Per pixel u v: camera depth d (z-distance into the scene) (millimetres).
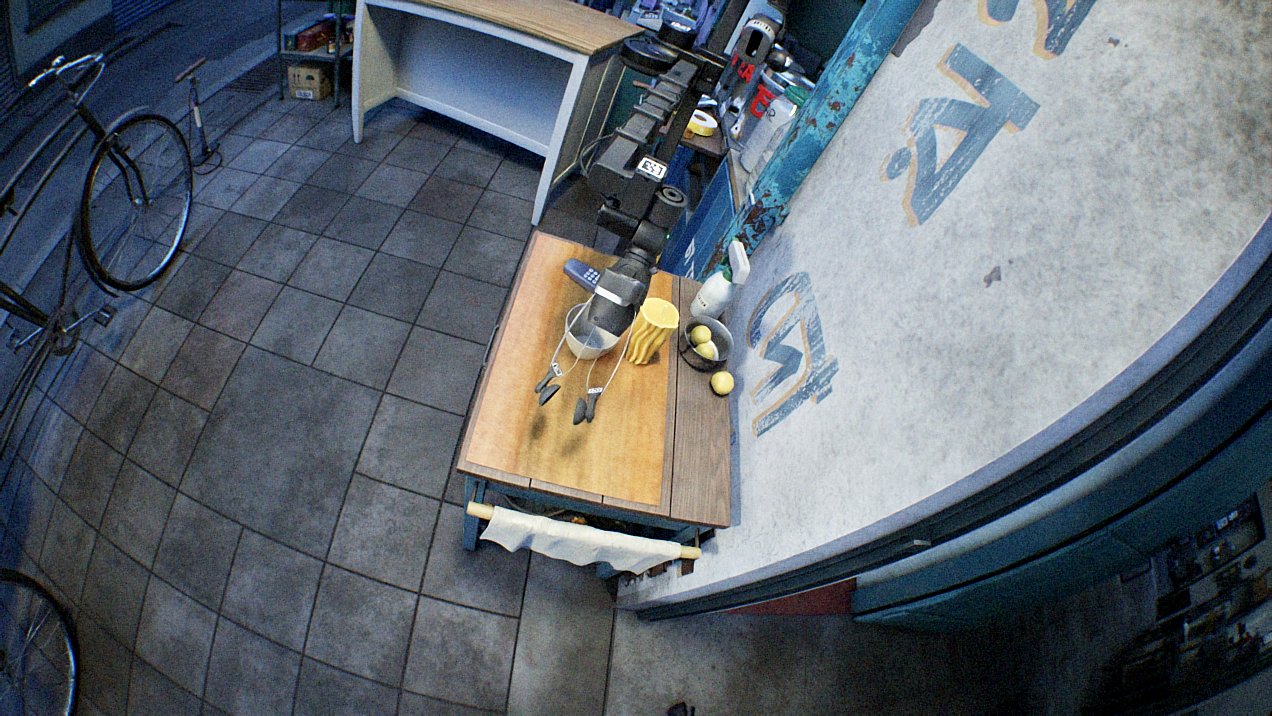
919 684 1343
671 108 705
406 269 1727
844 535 527
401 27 1787
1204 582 1724
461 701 967
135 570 715
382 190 1928
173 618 715
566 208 2257
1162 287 184
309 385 1322
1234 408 327
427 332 1605
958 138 463
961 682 1380
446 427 1432
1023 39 332
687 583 899
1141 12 143
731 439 925
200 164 1613
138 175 922
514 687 1040
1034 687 1420
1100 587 2110
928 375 467
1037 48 310
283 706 747
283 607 919
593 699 1083
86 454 777
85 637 465
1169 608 2170
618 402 816
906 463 464
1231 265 109
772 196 939
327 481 1183
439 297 1707
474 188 2132
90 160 659
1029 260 344
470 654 1059
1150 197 192
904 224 563
